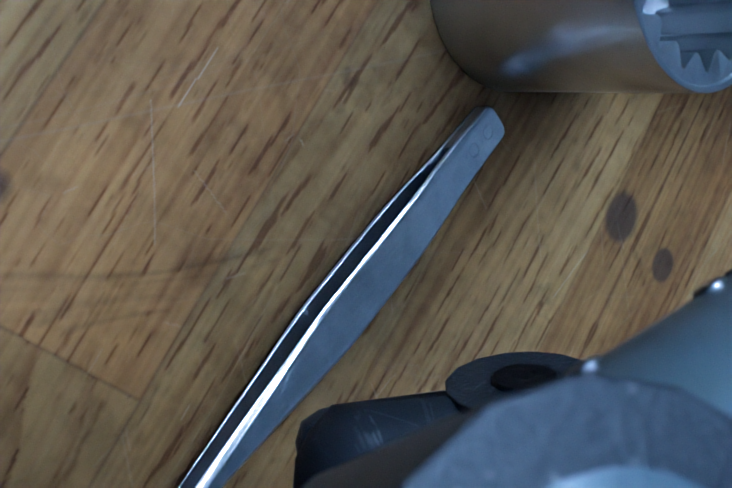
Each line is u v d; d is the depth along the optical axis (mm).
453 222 198
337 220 180
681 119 241
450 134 194
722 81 167
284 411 167
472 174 192
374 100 181
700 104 245
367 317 177
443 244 197
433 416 87
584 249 225
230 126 163
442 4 183
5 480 147
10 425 147
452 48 188
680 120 241
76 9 144
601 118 222
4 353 145
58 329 149
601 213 226
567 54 167
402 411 88
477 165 193
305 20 169
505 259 209
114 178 152
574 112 216
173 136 157
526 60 176
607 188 227
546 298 219
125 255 155
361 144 181
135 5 150
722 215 258
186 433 166
